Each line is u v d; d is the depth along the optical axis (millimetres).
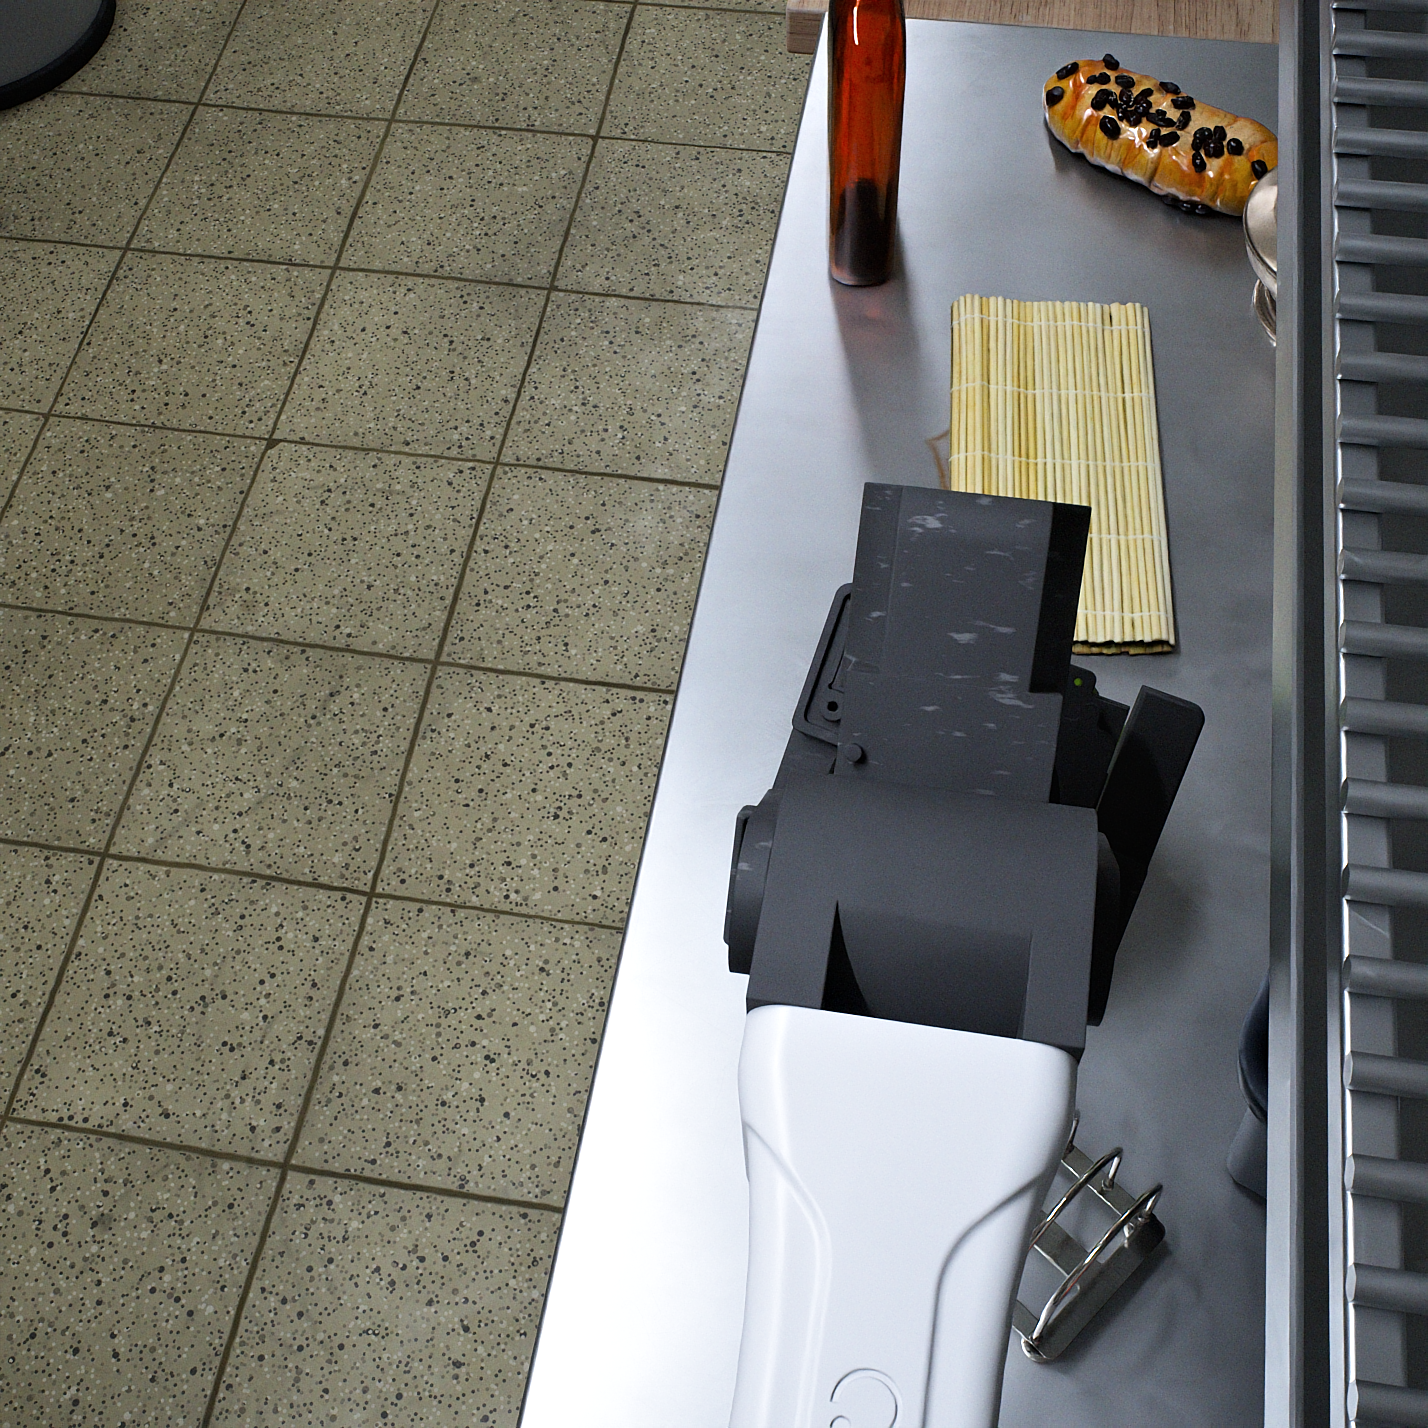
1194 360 1027
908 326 1051
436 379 2255
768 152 2447
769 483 994
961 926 348
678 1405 738
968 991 349
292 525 2141
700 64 2551
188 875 1896
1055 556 418
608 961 1821
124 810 1942
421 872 1885
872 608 428
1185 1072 803
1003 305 1039
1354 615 426
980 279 1069
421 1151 1724
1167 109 1079
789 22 1253
